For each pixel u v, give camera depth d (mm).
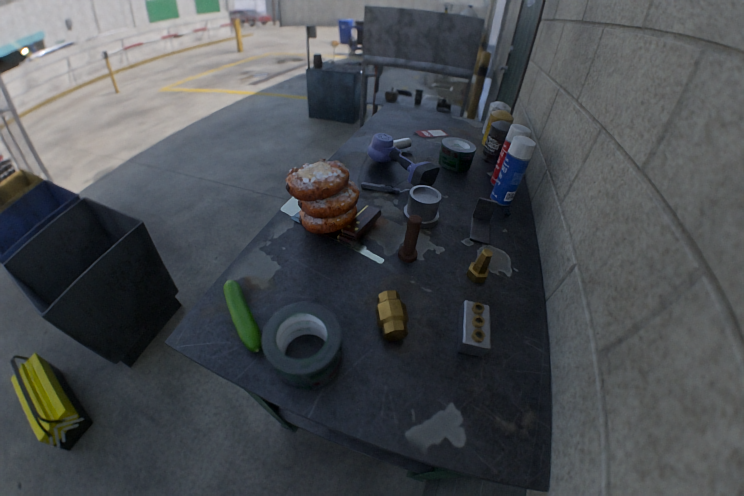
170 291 1332
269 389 410
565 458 311
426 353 467
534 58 1111
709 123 198
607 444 252
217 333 471
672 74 258
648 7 296
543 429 371
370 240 661
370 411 396
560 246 556
